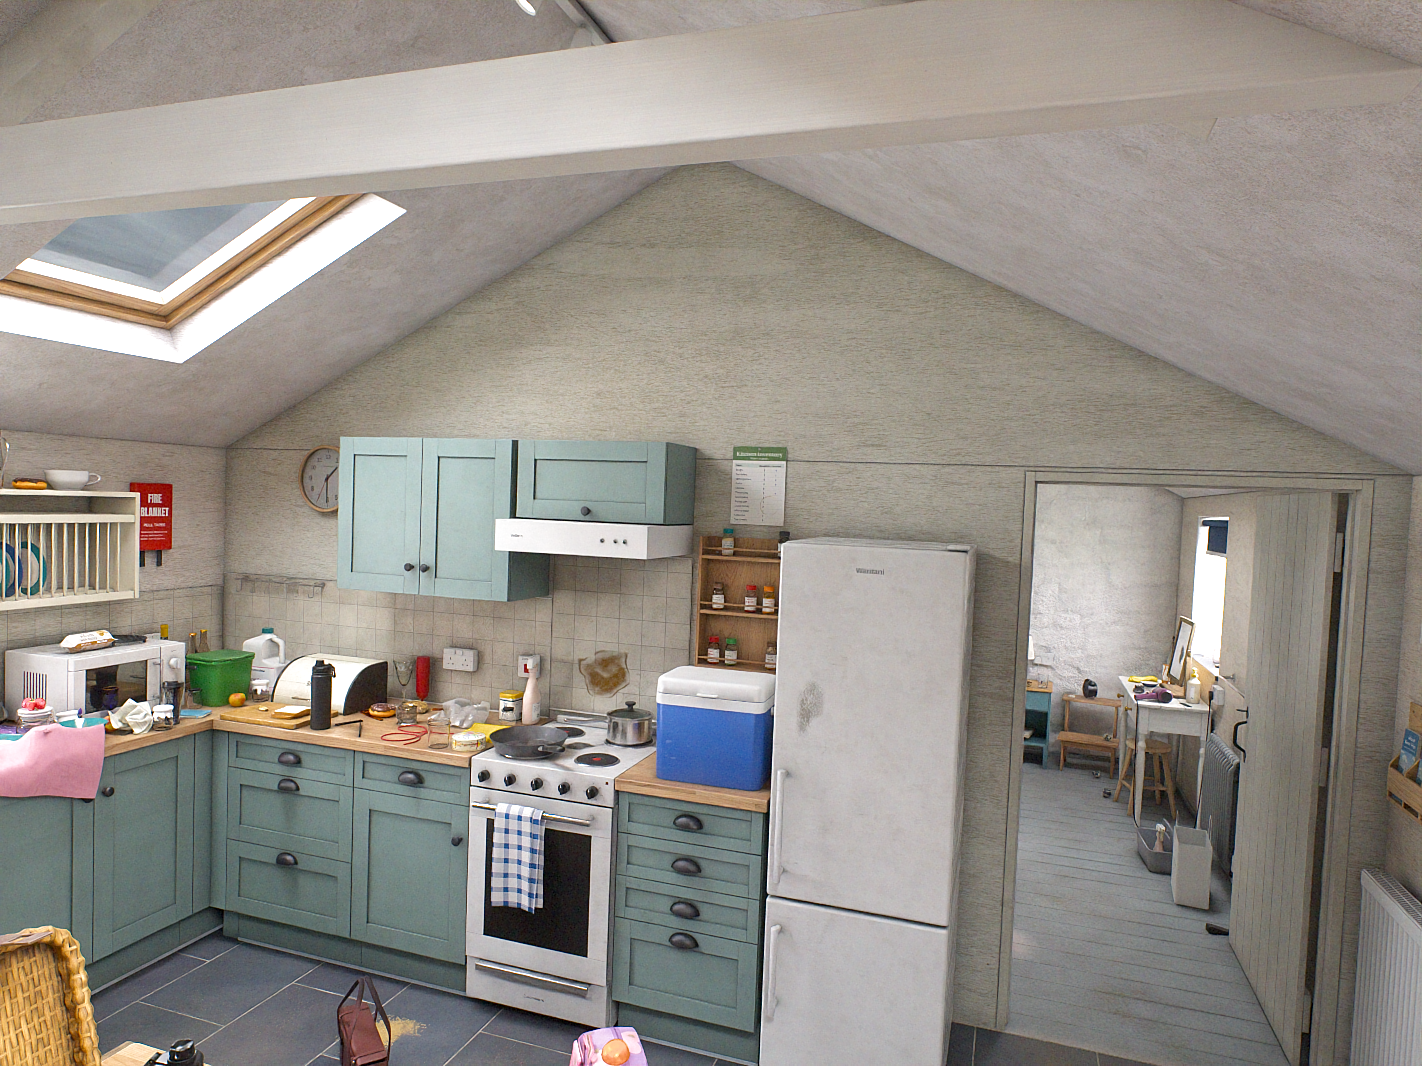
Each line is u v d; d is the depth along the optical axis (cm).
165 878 339.0
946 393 319.6
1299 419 281.6
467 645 385.2
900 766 264.0
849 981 270.8
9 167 178.2
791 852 275.4
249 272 326.2
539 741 334.0
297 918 343.9
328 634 408.5
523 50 254.5
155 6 186.2
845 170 270.7
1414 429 233.4
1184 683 546.9
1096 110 117.5
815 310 333.8
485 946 315.0
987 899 320.1
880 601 264.5
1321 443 283.6
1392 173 127.7
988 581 316.9
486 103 143.5
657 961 297.1
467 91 144.5
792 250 335.9
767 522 341.5
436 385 387.4
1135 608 667.3
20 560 319.4
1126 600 670.2
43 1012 112.8
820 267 332.8
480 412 380.8
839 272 330.6
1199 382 294.0
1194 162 154.3
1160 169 163.5
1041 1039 314.9
